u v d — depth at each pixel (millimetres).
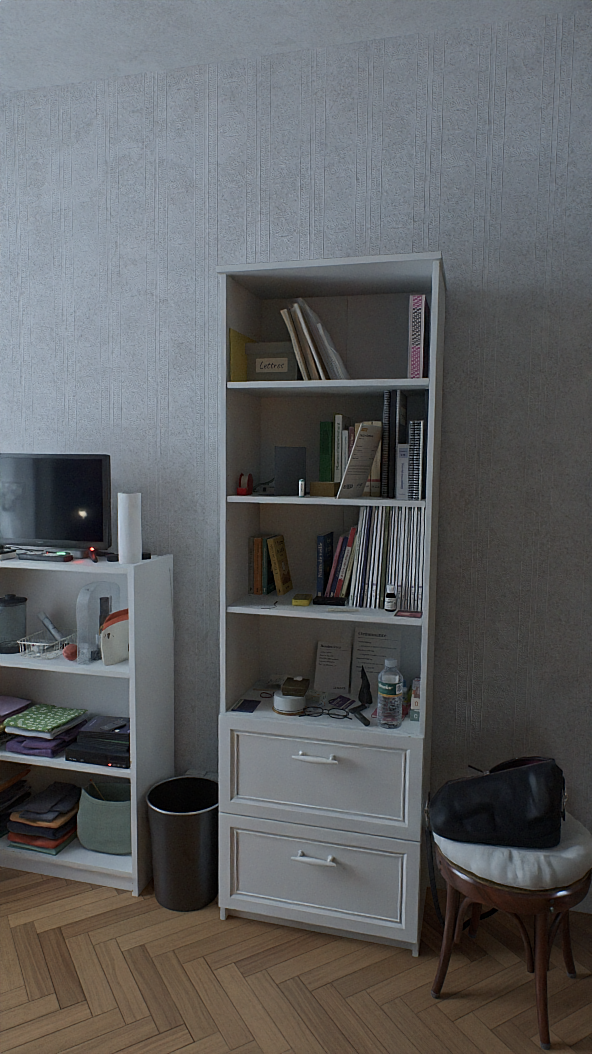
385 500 1847
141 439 2392
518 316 2043
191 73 2228
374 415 2151
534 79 1974
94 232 2366
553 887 1602
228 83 2201
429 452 1803
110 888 2233
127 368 2381
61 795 2404
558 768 1737
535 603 2106
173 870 2099
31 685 2548
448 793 1779
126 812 2265
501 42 1987
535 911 1613
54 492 2259
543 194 1996
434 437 1816
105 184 2339
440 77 2038
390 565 1963
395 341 2114
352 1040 1659
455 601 2167
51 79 2316
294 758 1926
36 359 2468
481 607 2148
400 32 2041
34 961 1907
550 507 2069
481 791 1747
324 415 2191
